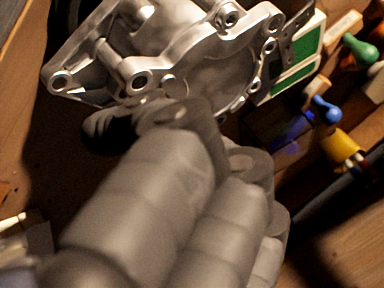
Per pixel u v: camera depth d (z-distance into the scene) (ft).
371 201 2.534
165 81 0.608
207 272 0.194
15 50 0.800
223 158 0.201
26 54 0.826
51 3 0.731
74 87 0.789
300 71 1.314
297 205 2.770
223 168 0.203
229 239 0.206
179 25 0.571
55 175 1.327
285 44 1.097
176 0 0.580
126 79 0.567
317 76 1.513
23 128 1.045
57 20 0.768
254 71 0.702
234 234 0.209
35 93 0.952
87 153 1.308
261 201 0.230
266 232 0.290
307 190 2.700
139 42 0.625
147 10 0.600
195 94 0.694
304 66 1.292
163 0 0.588
